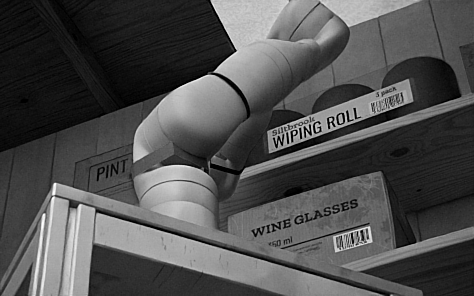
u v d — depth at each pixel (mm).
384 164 2161
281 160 2161
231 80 1303
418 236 2236
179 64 2968
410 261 1878
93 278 968
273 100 1382
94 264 892
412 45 2624
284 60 1411
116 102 2989
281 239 2028
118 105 2996
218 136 1223
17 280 926
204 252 924
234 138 1670
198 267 909
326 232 1994
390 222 1950
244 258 942
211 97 1247
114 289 982
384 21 2727
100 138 2917
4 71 2993
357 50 2700
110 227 892
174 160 1228
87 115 3092
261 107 1345
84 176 2404
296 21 1561
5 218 2866
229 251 939
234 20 2897
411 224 2265
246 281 925
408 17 2698
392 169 2173
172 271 903
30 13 2866
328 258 1952
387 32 2695
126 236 893
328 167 2161
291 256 970
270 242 2034
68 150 2943
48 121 3109
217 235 942
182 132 1203
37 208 2836
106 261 889
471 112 2060
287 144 2252
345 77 2653
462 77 2481
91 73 2902
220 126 1229
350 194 2032
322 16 1564
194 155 1222
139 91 3032
